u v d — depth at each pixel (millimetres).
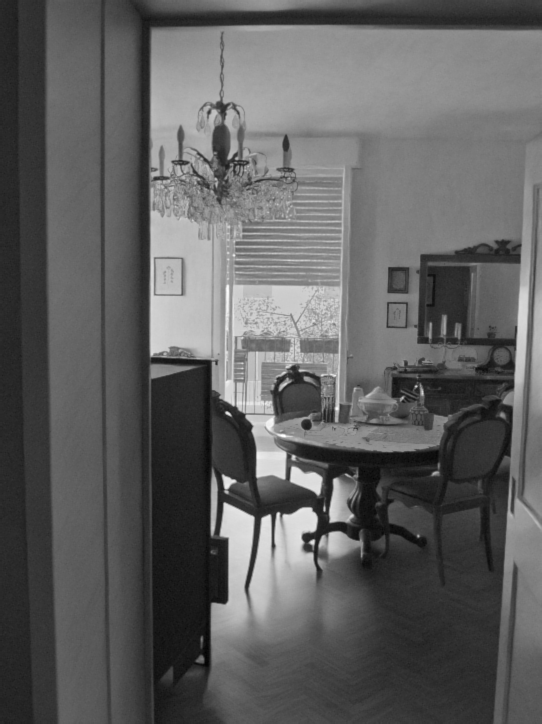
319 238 6673
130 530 1126
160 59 4533
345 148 6355
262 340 8463
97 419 951
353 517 4513
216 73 4826
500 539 4670
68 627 854
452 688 2899
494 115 5835
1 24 944
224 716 2687
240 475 3866
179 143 2982
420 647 3238
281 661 3101
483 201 6368
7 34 944
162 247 6628
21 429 1001
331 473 4656
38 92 751
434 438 4102
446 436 3772
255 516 3848
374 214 6452
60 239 803
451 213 6400
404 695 2846
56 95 777
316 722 2659
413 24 1086
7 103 954
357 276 6522
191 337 6696
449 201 6390
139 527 1181
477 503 4090
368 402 4503
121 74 1015
